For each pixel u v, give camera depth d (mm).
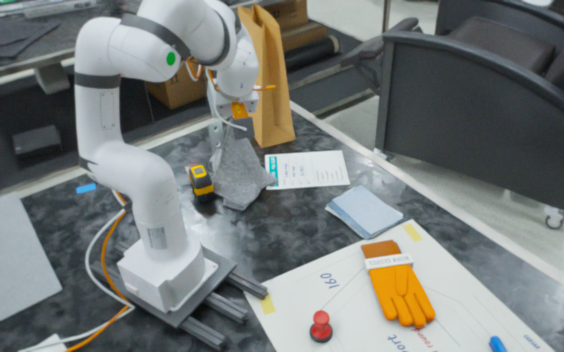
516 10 2436
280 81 1267
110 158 792
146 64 695
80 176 1270
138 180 768
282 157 1309
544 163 2085
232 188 1186
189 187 1221
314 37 3010
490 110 2099
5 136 2385
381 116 2435
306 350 848
